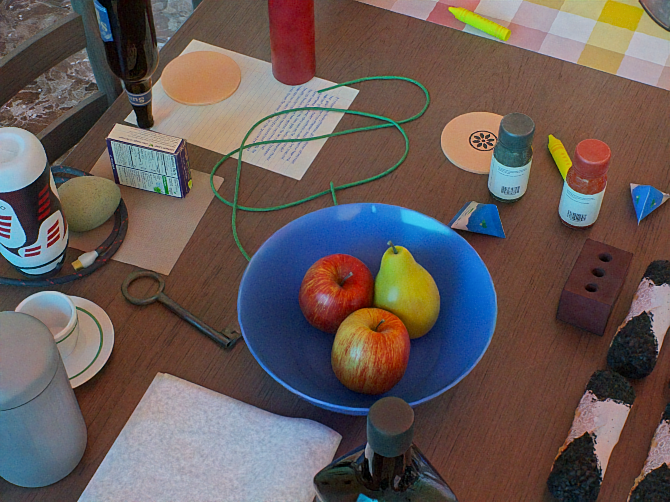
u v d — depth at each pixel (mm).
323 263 1053
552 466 979
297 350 1076
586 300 1070
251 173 1245
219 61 1363
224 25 1418
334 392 1044
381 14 1431
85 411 1043
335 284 1043
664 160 1257
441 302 1100
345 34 1405
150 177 1204
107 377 1068
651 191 1178
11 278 1134
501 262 1160
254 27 1415
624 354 1042
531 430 1028
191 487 986
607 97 1327
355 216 1118
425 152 1266
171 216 1199
